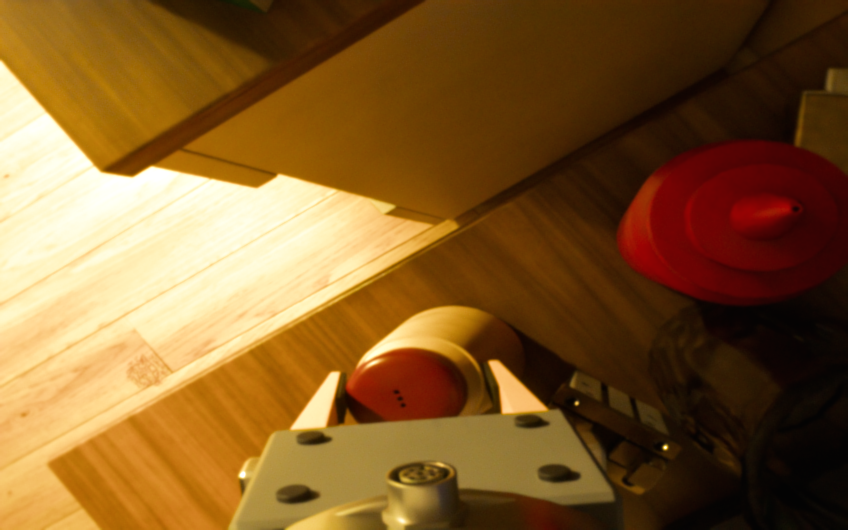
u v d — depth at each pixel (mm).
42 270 1238
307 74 373
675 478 365
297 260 1176
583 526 120
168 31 350
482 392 297
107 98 355
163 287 1208
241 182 480
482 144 721
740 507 348
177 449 402
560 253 374
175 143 361
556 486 149
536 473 156
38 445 1237
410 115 521
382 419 273
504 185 1030
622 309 369
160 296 1208
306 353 392
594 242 371
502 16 433
